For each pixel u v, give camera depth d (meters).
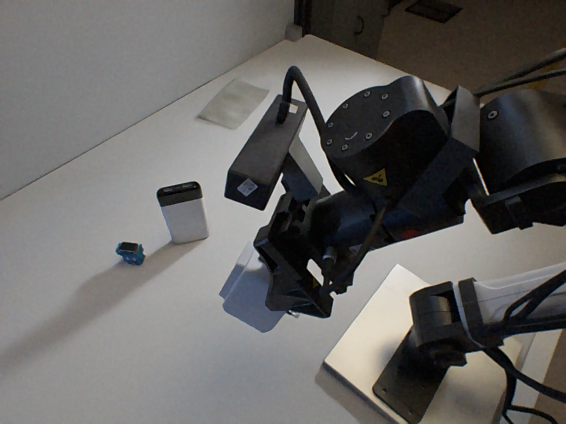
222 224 0.712
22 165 0.743
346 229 0.291
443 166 0.222
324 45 1.159
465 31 3.006
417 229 0.270
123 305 0.605
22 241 0.683
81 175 0.791
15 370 0.540
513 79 0.259
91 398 0.517
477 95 0.262
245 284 0.373
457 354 0.430
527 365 0.554
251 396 0.521
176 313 0.598
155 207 0.737
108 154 0.834
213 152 0.841
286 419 0.503
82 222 0.712
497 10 3.259
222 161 0.823
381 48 2.817
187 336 0.574
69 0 0.657
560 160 0.205
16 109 0.682
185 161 0.822
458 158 0.217
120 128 0.878
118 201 0.746
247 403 0.515
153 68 0.863
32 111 0.705
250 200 0.249
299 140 0.293
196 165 0.814
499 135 0.234
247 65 1.079
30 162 0.753
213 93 0.988
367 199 0.281
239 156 0.249
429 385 0.509
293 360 0.553
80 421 0.500
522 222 0.230
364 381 0.521
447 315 0.432
